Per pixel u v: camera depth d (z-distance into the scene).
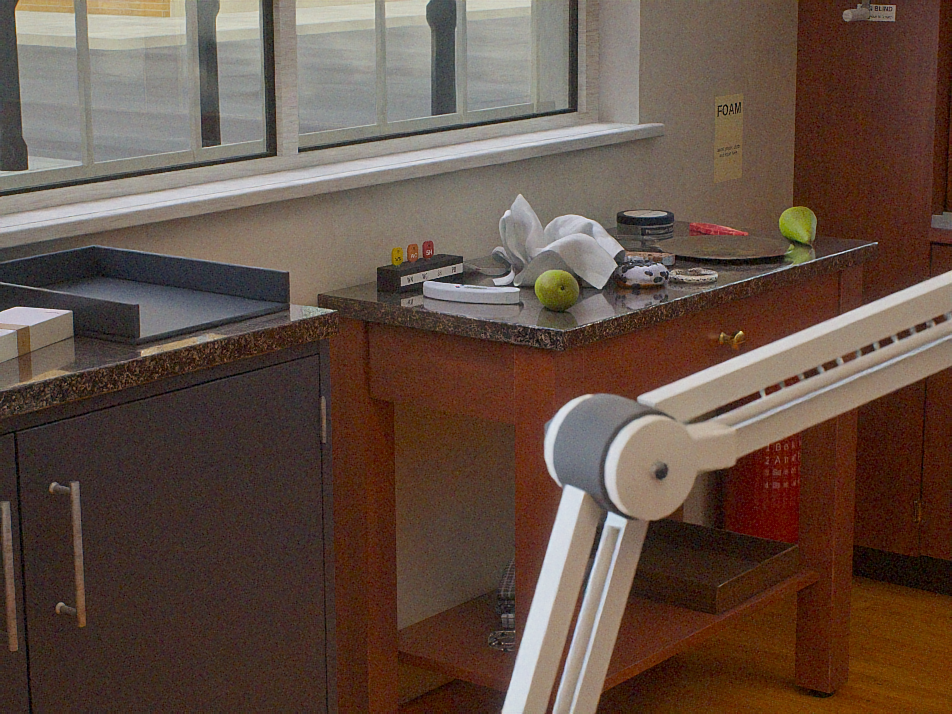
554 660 0.612
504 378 2.948
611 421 0.602
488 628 3.343
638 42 3.700
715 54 3.900
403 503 3.343
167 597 2.329
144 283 2.613
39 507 2.165
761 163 4.083
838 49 4.076
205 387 2.333
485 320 2.925
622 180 3.712
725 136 3.961
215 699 2.412
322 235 3.109
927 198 4.016
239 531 2.407
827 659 3.650
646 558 3.667
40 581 2.179
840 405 0.654
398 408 3.302
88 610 2.238
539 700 0.611
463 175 3.355
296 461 2.468
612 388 3.006
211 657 2.398
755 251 3.438
